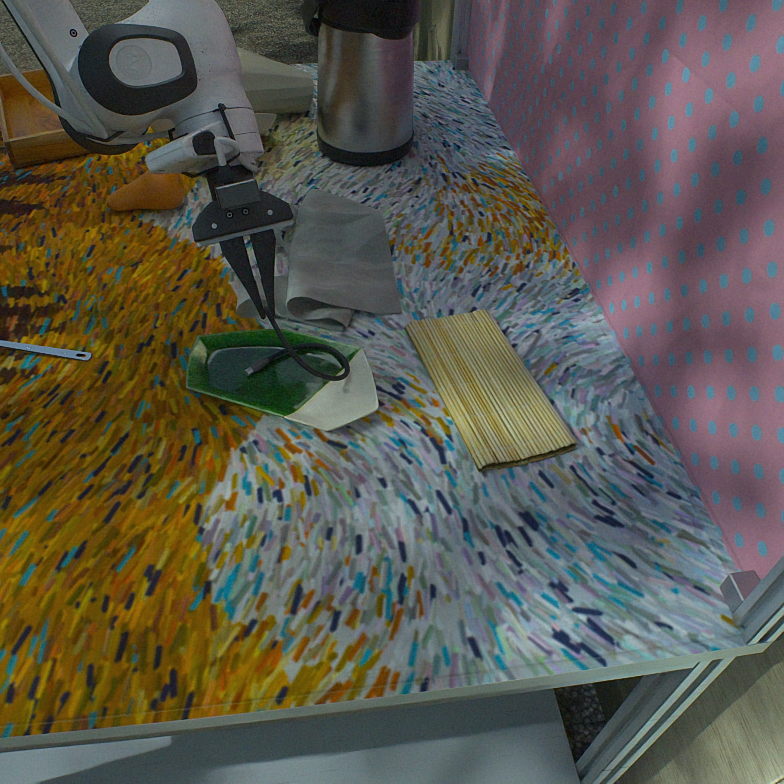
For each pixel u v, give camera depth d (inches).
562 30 38.89
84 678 22.80
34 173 45.62
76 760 39.41
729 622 24.87
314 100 54.47
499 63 50.90
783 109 21.84
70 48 29.15
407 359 34.04
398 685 23.03
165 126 43.40
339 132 45.76
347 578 25.74
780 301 22.86
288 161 47.45
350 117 44.76
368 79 42.98
